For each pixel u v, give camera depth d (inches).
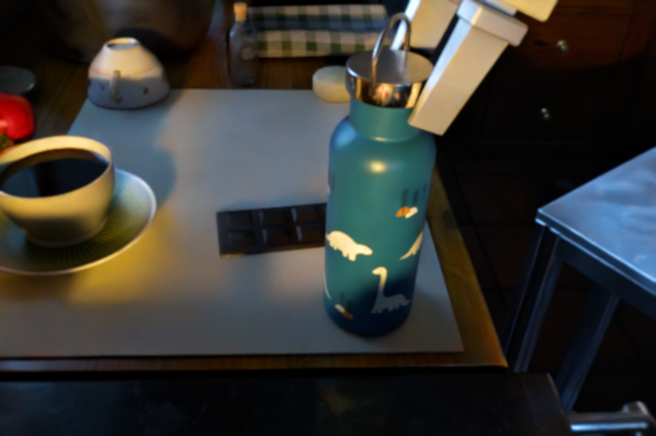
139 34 32.70
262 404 16.86
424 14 15.69
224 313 19.35
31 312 19.08
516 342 38.33
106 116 29.08
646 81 87.58
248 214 22.91
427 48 16.25
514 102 88.15
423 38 16.06
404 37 15.91
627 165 37.32
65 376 17.63
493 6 13.37
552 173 93.44
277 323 19.09
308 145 27.56
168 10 32.63
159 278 20.49
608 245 31.13
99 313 19.16
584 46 83.62
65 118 29.03
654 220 32.95
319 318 19.32
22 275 20.37
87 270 20.68
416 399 17.16
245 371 17.86
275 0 42.48
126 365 17.74
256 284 20.43
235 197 24.26
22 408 16.46
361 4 43.16
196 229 22.60
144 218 22.06
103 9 31.24
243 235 21.93
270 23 38.01
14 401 16.63
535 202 87.15
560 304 71.16
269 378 17.60
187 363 17.88
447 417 16.72
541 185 90.79
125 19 31.85
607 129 91.47
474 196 87.82
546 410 16.99
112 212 22.69
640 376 63.17
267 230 22.20
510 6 13.47
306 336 18.71
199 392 17.10
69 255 20.74
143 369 17.66
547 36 82.54
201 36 36.08
